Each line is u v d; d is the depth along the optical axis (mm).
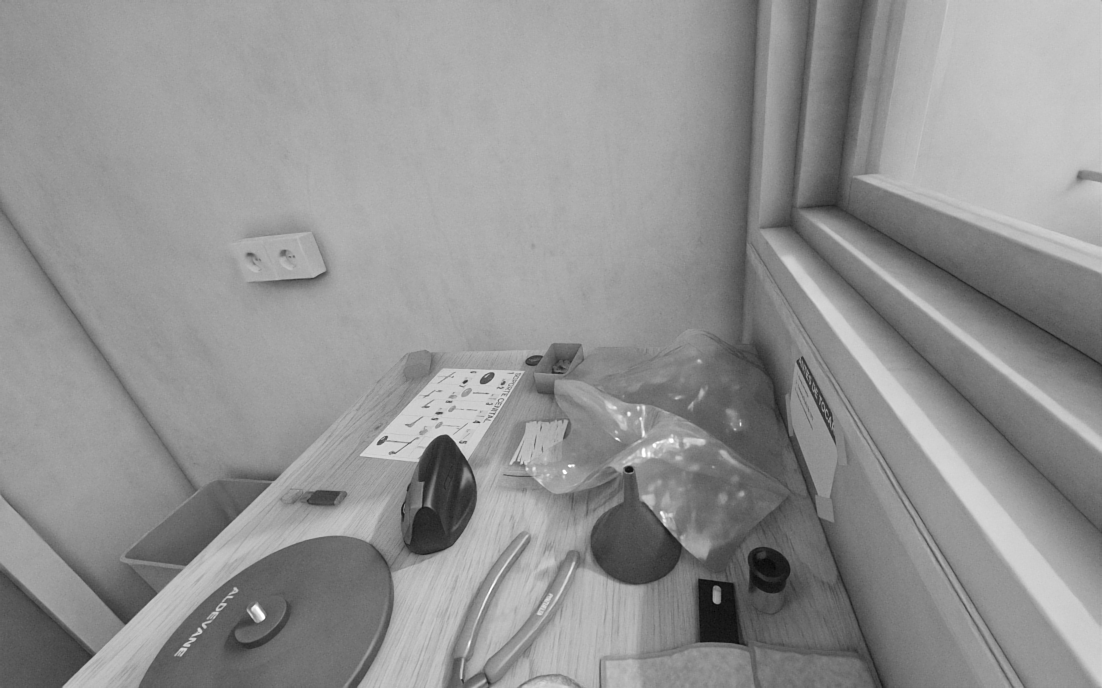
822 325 367
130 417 1240
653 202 721
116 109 837
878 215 443
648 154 689
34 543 1010
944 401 254
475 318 893
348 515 466
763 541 375
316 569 391
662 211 724
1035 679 157
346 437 594
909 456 237
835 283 419
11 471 1015
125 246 990
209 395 1172
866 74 461
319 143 788
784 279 484
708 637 308
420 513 385
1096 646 142
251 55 740
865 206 472
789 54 522
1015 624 166
